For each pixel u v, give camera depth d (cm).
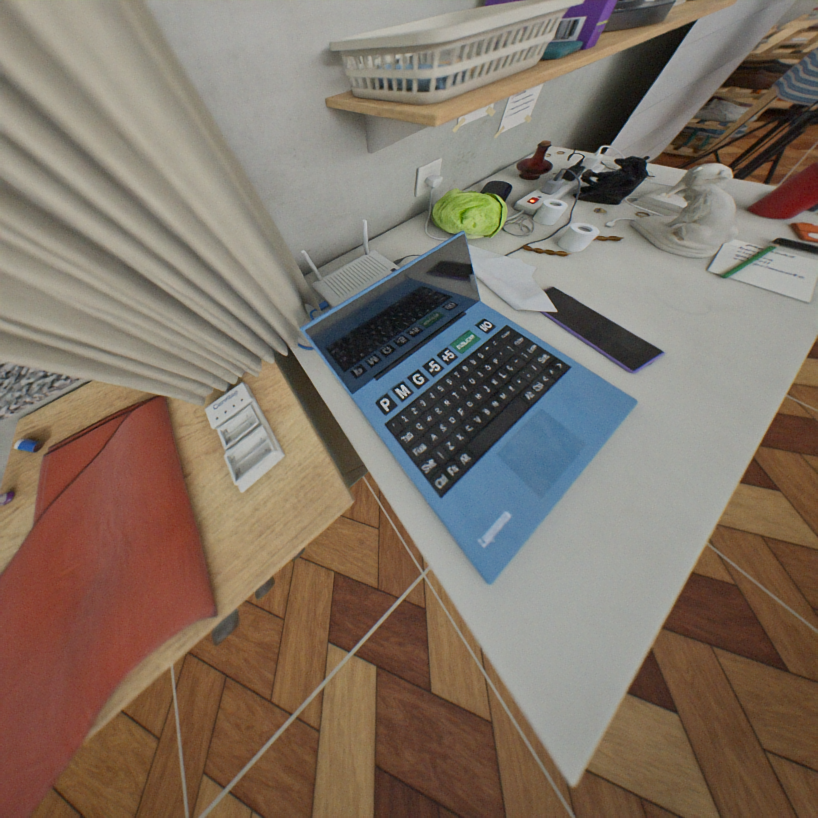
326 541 71.7
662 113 108.6
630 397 37.0
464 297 49.1
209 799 49.5
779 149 102.2
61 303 22.1
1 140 14.1
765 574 57.9
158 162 18.6
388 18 39.7
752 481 67.9
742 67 158.0
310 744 51.8
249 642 61.6
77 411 46.8
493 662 24.7
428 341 47.1
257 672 58.6
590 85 88.9
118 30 15.8
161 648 26.7
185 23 28.6
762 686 49.3
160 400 44.5
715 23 77.2
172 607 26.4
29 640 27.2
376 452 37.8
